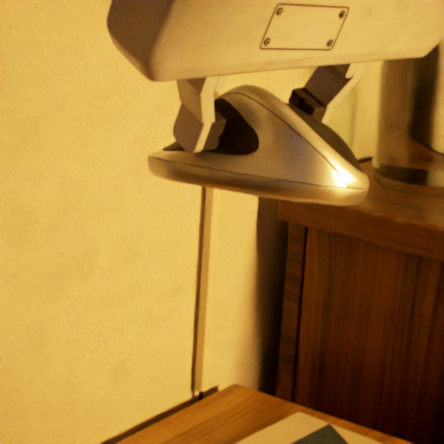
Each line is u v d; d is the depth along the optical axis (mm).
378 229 1101
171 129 1040
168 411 1112
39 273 938
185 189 1071
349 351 1167
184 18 530
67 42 916
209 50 552
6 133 882
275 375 1255
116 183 994
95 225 982
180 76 551
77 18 920
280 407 1113
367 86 1302
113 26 547
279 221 1207
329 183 604
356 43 619
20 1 868
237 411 1099
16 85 881
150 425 1093
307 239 1174
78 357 994
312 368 1193
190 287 1104
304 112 616
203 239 1099
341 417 1183
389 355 1143
